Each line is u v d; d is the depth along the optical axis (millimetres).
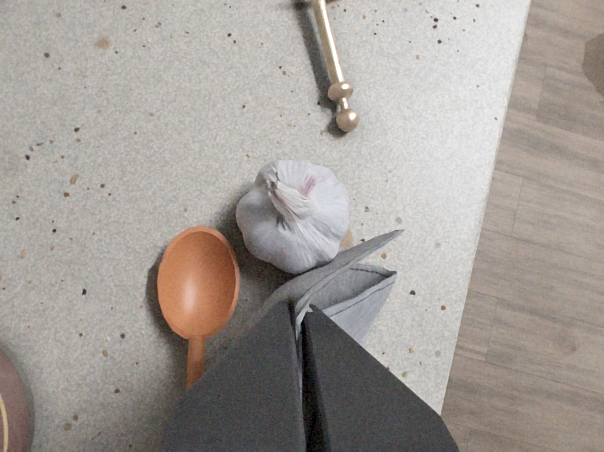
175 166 202
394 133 212
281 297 138
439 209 210
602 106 1233
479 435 1099
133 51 207
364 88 214
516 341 1135
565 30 1252
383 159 210
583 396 1132
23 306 189
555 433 1115
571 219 1186
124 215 197
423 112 215
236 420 79
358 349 109
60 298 191
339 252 203
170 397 190
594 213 1193
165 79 206
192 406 81
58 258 193
